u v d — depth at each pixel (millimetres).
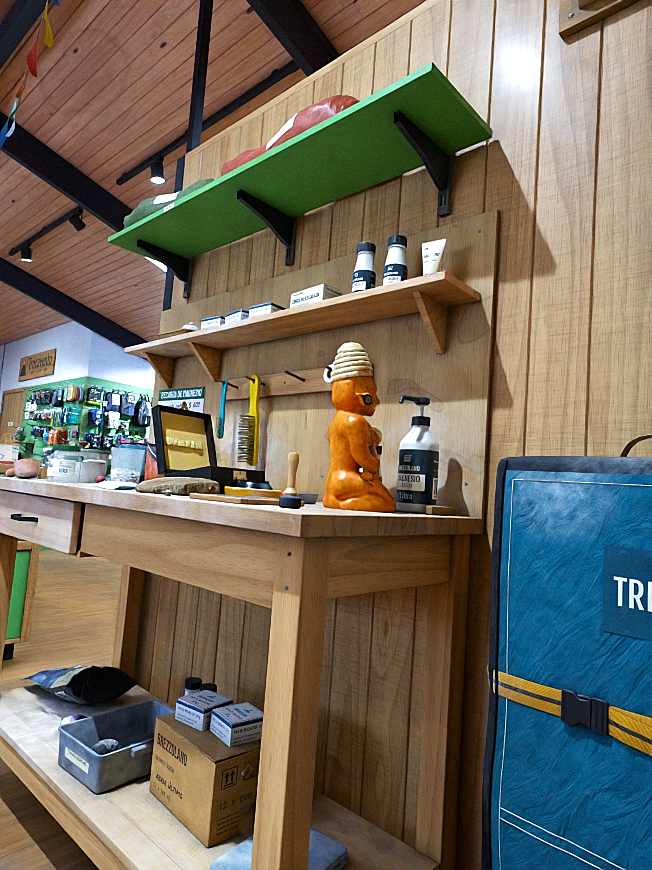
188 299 2092
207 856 1054
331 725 1400
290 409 1615
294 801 798
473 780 1137
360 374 1076
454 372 1258
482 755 1130
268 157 1399
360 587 928
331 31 2801
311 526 798
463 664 1153
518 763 878
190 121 2284
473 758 1142
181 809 1152
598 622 819
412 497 1142
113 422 6969
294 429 1594
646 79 1066
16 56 3463
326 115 1317
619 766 783
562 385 1105
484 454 1186
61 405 7310
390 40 1531
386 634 1319
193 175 2162
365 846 1117
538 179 1190
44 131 4042
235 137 1994
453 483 1228
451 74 1377
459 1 1387
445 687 1117
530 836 849
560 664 850
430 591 1164
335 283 1548
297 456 946
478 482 1188
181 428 1565
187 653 1840
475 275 1250
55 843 1386
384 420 1378
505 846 877
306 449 1552
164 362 2050
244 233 1832
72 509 1330
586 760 812
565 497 870
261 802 814
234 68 3142
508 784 883
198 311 2005
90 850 1137
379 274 1443
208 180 1693
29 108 3861
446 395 1266
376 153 1349
